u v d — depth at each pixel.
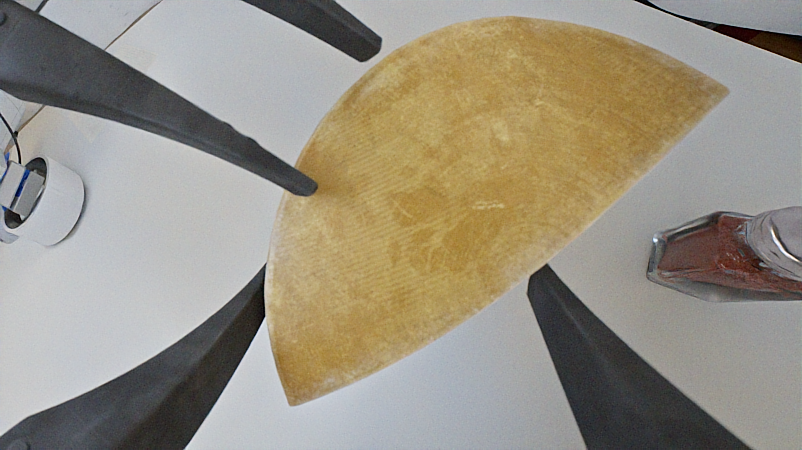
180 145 0.570
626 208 0.113
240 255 0.386
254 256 0.373
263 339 0.307
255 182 0.428
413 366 0.191
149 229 0.517
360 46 0.073
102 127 0.784
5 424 0.469
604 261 0.114
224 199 0.449
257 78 0.522
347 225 0.070
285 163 0.067
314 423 0.218
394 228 0.062
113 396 0.054
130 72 0.072
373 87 0.075
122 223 0.567
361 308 0.061
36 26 0.076
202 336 0.069
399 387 0.188
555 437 0.088
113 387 0.057
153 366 0.062
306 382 0.062
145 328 0.417
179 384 0.055
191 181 0.510
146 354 0.391
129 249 0.522
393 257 0.060
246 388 0.284
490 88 0.054
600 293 0.108
